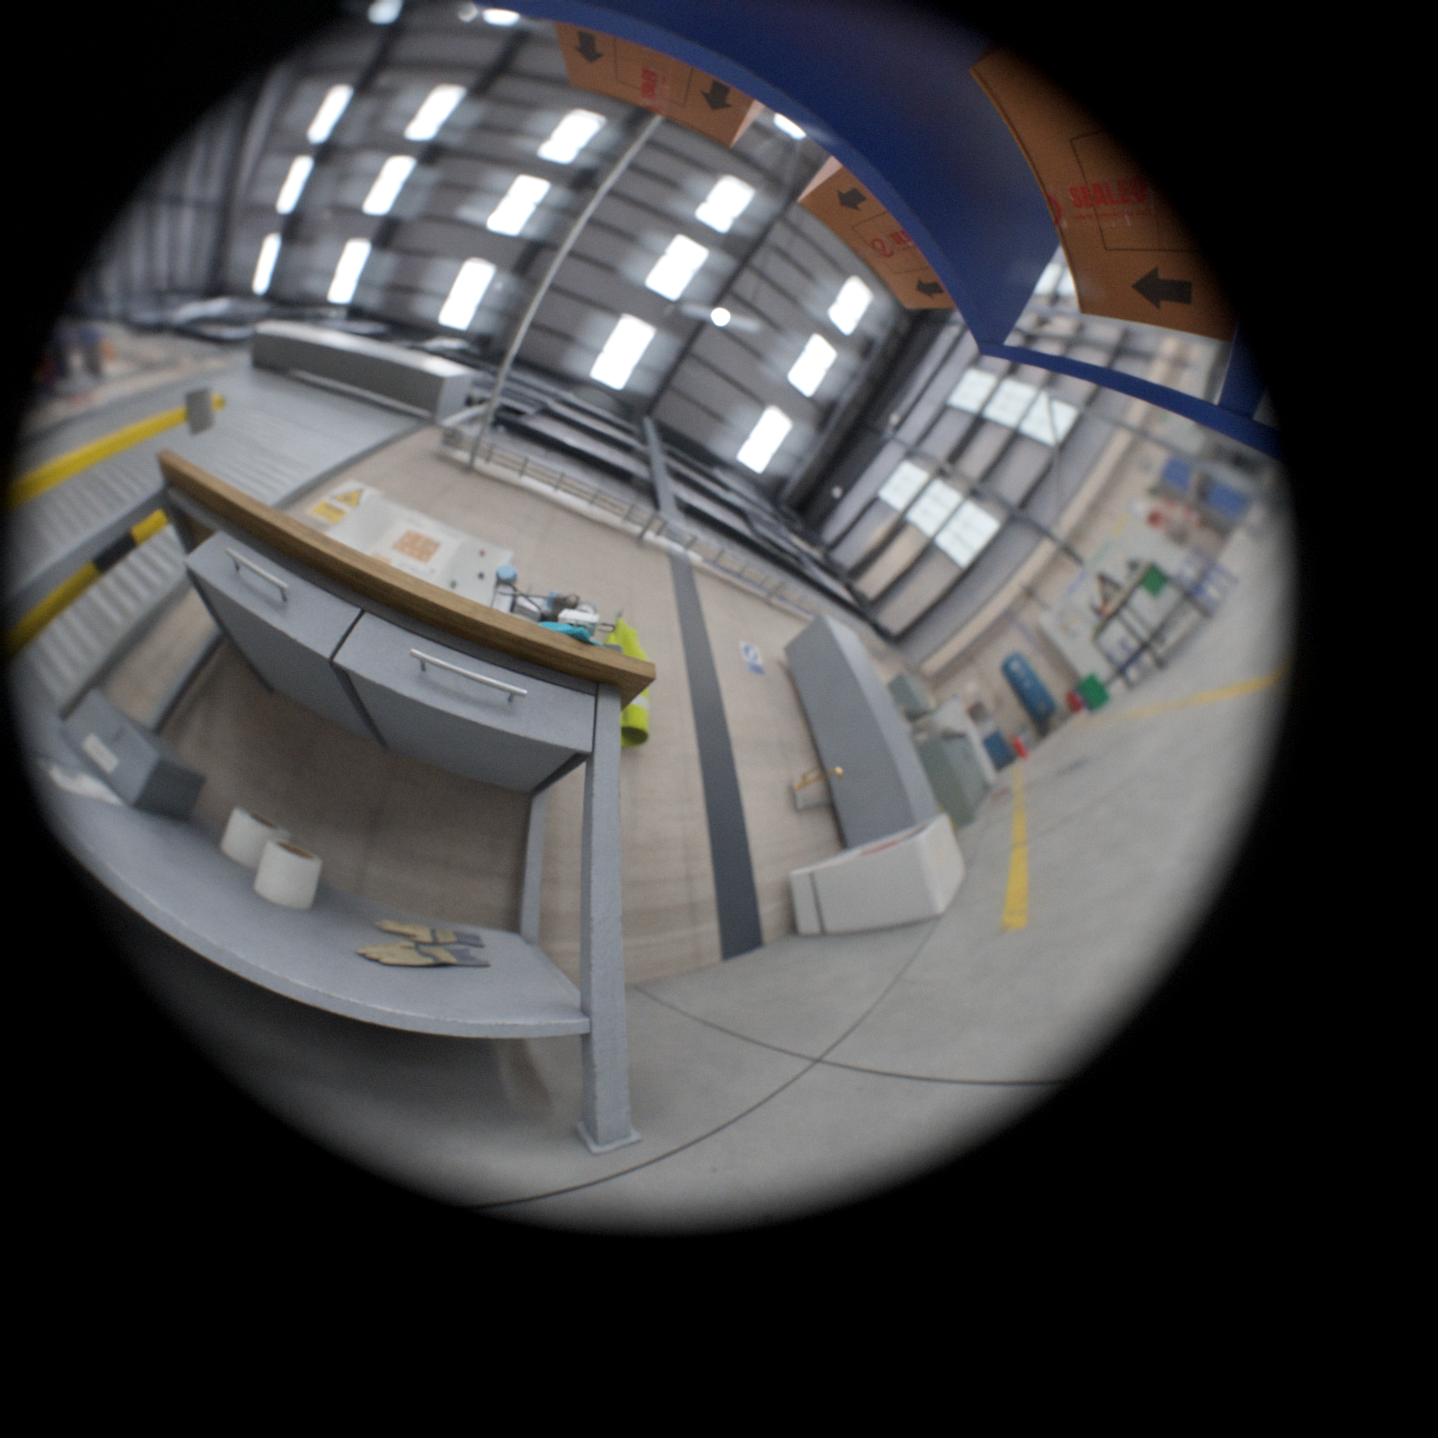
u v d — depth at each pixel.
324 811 0.421
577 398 6.686
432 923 0.349
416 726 0.462
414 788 0.654
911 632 6.239
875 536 8.219
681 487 5.131
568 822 0.844
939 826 0.649
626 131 2.876
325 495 1.089
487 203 4.151
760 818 1.183
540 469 2.556
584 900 0.298
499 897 0.547
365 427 1.558
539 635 0.525
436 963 0.188
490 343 7.310
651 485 3.946
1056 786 0.553
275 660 0.346
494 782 0.701
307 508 0.970
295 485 0.912
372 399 1.844
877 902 0.543
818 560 6.645
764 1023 0.203
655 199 4.897
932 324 6.312
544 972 0.259
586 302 7.040
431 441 1.991
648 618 1.873
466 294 6.108
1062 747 1.048
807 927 0.676
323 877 0.292
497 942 0.357
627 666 0.582
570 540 2.029
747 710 1.718
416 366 1.790
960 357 5.363
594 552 2.074
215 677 0.348
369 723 0.491
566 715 0.504
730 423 9.653
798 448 10.455
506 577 0.930
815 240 5.594
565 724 0.490
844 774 1.409
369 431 1.558
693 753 1.319
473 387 3.965
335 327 3.191
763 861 1.001
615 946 0.241
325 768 0.503
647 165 3.985
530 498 2.141
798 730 1.811
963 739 2.267
